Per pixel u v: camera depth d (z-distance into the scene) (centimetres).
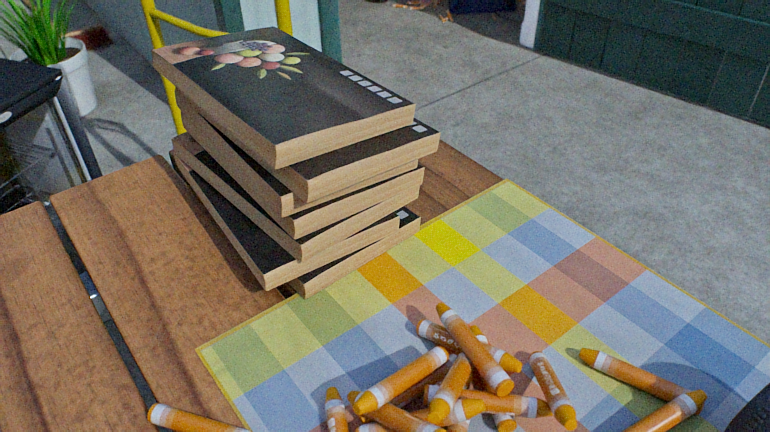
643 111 202.7
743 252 149.2
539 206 46.8
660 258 148.4
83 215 47.4
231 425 32.0
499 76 224.4
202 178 45.1
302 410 33.5
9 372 36.0
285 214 35.5
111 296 40.6
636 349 36.1
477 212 46.4
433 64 233.3
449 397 29.0
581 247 43.1
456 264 42.1
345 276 41.5
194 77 39.1
